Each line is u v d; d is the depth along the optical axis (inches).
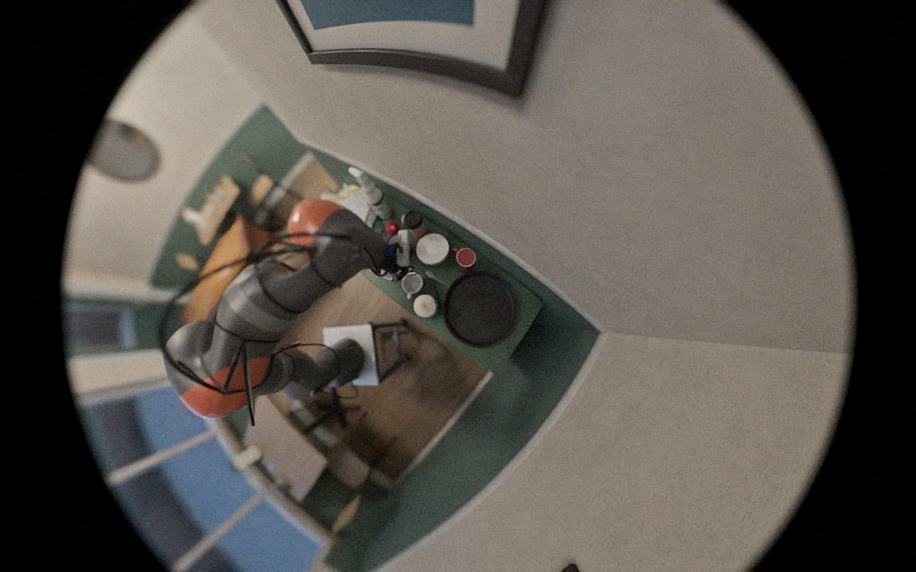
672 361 10.63
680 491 4.47
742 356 5.17
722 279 5.00
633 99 3.27
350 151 21.30
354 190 27.61
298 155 59.83
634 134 4.28
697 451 5.12
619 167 5.93
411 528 22.47
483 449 28.50
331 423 54.01
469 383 56.96
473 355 27.53
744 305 4.40
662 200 5.46
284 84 10.59
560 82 4.35
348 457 36.66
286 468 25.52
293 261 61.46
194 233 35.41
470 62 4.91
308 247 8.35
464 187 16.11
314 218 8.34
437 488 28.85
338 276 9.89
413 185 21.68
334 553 19.04
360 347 33.84
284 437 26.71
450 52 4.82
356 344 34.27
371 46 5.29
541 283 24.21
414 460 52.45
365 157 20.92
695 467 4.64
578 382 20.96
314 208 8.34
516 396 33.06
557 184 9.51
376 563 17.96
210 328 6.83
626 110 3.75
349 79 8.45
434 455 43.57
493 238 22.17
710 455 4.29
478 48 4.26
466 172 13.87
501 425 29.97
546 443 18.34
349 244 9.40
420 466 44.89
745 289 4.03
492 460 24.08
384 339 58.37
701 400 6.70
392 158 17.87
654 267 8.66
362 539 25.92
